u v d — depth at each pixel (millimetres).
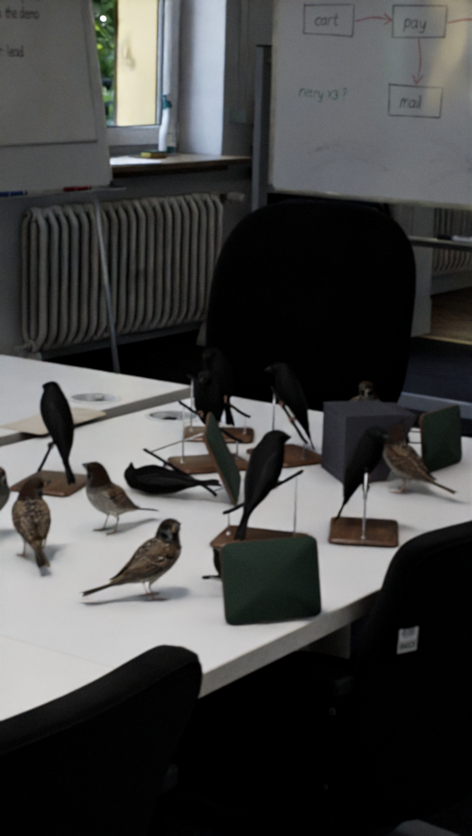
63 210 6602
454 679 2050
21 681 1598
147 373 6909
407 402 4963
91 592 1889
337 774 1958
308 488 2414
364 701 1962
